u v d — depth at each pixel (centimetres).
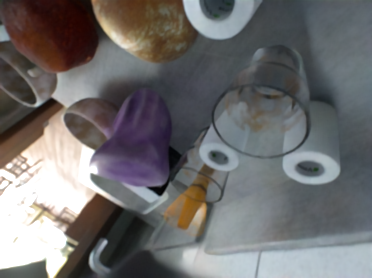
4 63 34.2
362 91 19.9
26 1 21.2
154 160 22.9
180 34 18.7
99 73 32.3
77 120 37.0
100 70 31.8
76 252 86.3
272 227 28.8
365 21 16.5
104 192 78.2
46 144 317.0
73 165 334.5
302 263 24.0
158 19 17.1
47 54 24.4
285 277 24.7
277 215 29.4
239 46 21.5
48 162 375.2
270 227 29.1
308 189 27.4
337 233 20.6
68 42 23.5
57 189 492.8
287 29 18.8
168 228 70.2
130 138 24.2
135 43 18.9
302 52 19.6
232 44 21.6
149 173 23.1
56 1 22.5
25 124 182.2
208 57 23.6
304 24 18.1
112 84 32.9
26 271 8.4
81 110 30.9
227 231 37.9
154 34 18.0
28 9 21.3
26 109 189.1
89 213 270.8
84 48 25.6
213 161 23.8
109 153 21.5
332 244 22.4
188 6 13.5
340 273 20.0
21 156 410.9
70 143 279.4
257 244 29.4
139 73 29.2
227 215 41.5
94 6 18.7
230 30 13.5
